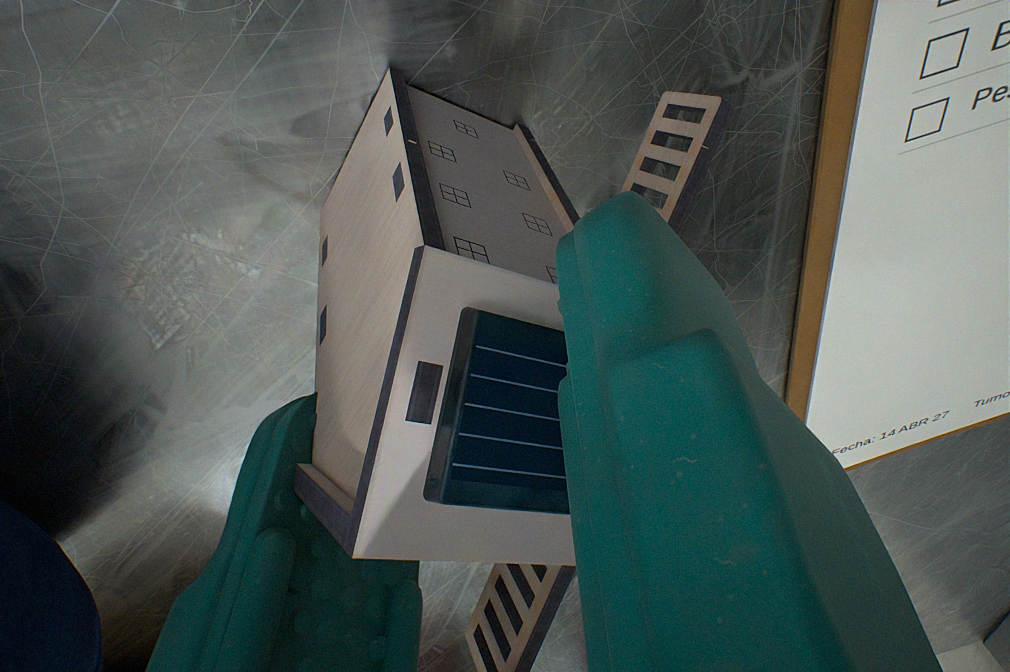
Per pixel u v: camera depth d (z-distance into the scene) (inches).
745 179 6.29
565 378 2.19
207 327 5.74
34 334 5.34
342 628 2.97
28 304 5.16
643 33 5.07
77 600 5.97
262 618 2.59
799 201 6.67
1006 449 12.10
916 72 5.80
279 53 4.46
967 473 12.38
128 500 6.87
